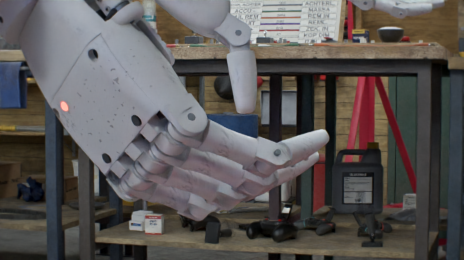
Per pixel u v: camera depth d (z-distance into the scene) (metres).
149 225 3.064
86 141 0.459
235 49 0.425
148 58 0.420
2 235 4.607
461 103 2.599
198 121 0.418
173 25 3.543
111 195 3.472
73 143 5.994
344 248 2.800
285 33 3.190
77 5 0.427
